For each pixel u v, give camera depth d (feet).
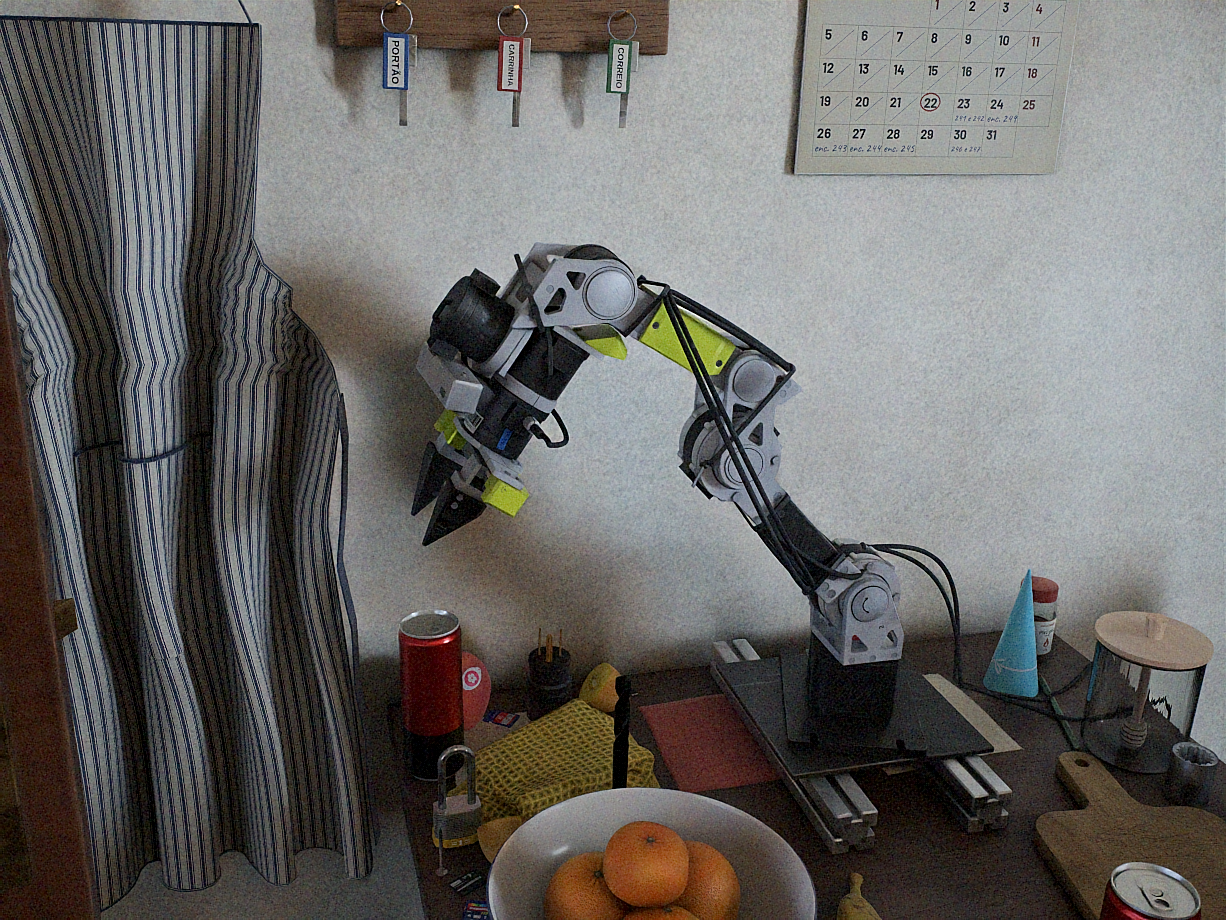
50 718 2.376
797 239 3.990
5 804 2.386
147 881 4.123
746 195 3.889
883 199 4.028
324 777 3.952
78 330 3.286
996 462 4.521
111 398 3.405
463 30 3.433
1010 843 3.478
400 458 3.863
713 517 4.260
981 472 4.517
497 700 4.133
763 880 3.030
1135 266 4.398
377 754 4.205
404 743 3.668
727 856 3.121
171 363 3.282
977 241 4.181
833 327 4.138
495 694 4.170
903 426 4.352
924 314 4.220
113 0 3.209
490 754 3.698
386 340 3.722
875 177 3.993
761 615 4.458
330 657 3.686
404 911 4.461
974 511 4.569
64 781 2.430
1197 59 4.180
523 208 3.702
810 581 3.463
